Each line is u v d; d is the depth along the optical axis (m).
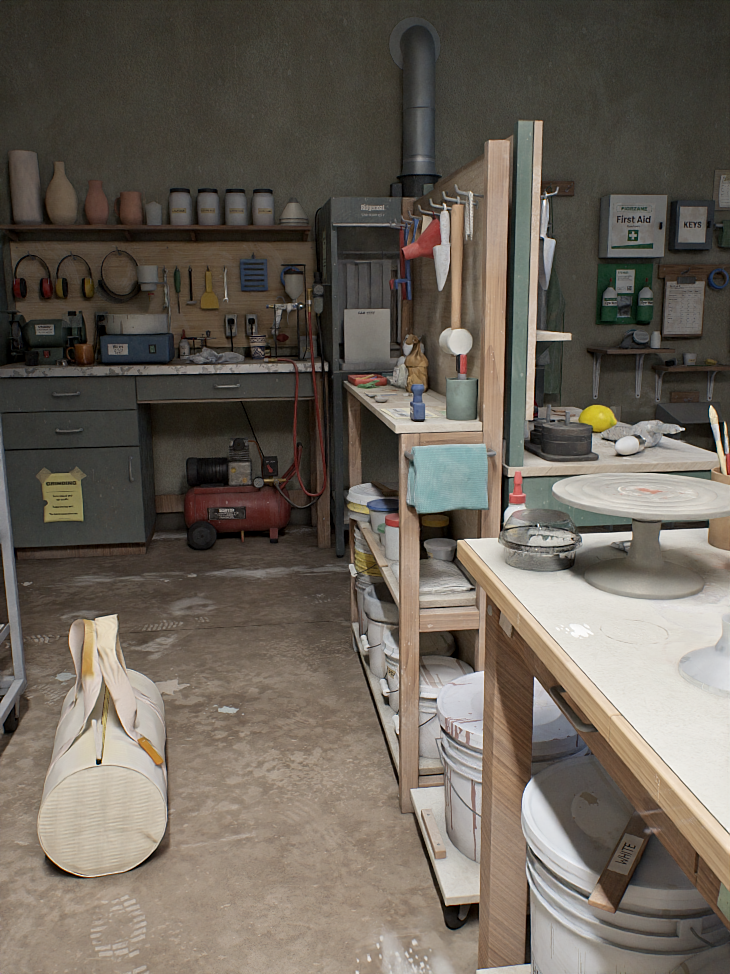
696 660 0.869
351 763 2.198
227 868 1.795
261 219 4.046
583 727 0.915
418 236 2.370
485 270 1.755
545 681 1.118
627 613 1.045
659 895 1.021
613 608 1.062
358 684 2.650
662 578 1.116
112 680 1.832
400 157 4.242
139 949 1.572
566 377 4.589
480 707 1.693
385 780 2.119
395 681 2.066
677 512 1.023
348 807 2.007
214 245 4.193
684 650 0.934
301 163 4.185
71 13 3.917
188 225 3.985
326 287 3.953
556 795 1.220
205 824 1.946
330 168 4.208
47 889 1.735
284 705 2.516
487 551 1.306
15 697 2.304
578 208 4.413
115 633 1.853
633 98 4.336
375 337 3.980
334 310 3.722
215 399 3.898
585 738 0.988
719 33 4.328
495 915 1.416
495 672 1.326
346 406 4.460
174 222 4.003
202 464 4.103
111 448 3.861
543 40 4.220
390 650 2.231
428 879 1.756
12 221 4.063
